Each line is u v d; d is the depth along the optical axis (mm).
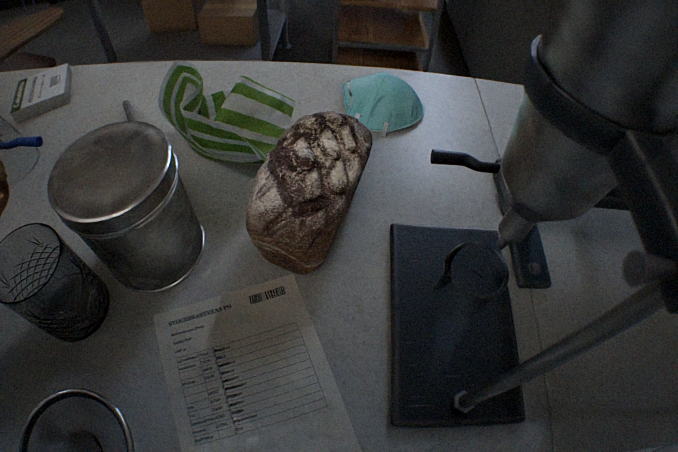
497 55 1603
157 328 351
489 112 562
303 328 361
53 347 329
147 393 314
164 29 1896
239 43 1807
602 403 317
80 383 312
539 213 195
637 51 106
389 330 363
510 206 243
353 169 365
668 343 351
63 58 2210
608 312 139
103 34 1610
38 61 1388
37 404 293
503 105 576
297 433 303
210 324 358
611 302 383
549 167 169
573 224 445
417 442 302
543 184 179
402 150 504
